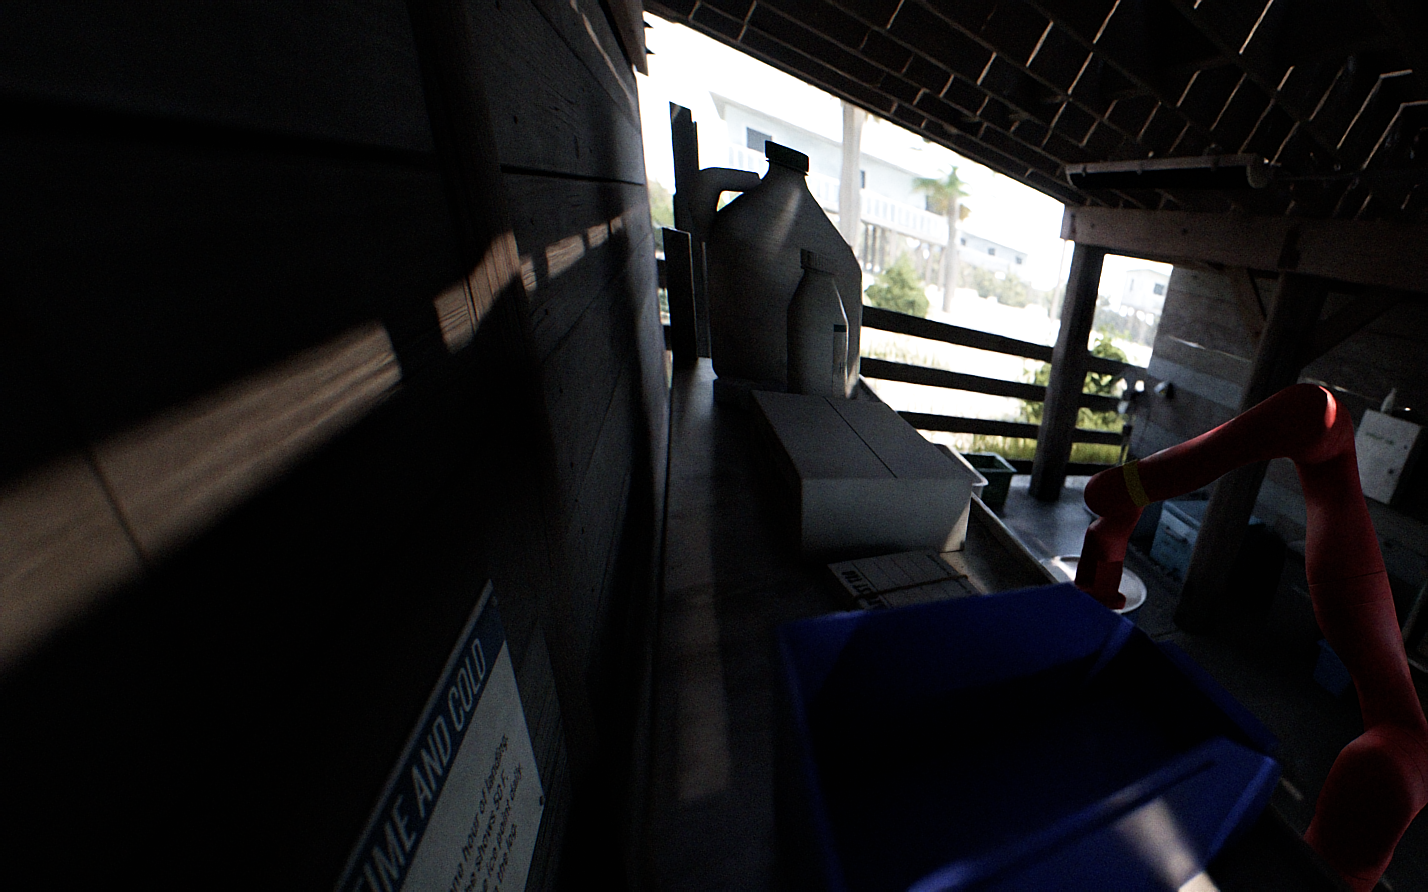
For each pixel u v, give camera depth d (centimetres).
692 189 55.4
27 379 12.1
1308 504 64.4
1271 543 360.1
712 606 28.4
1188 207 258.2
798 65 231.9
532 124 55.5
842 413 45.5
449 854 28.3
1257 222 235.0
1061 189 326.3
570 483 61.1
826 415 43.8
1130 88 160.0
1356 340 306.4
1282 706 250.4
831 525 34.0
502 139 45.8
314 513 20.8
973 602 20.8
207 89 17.3
